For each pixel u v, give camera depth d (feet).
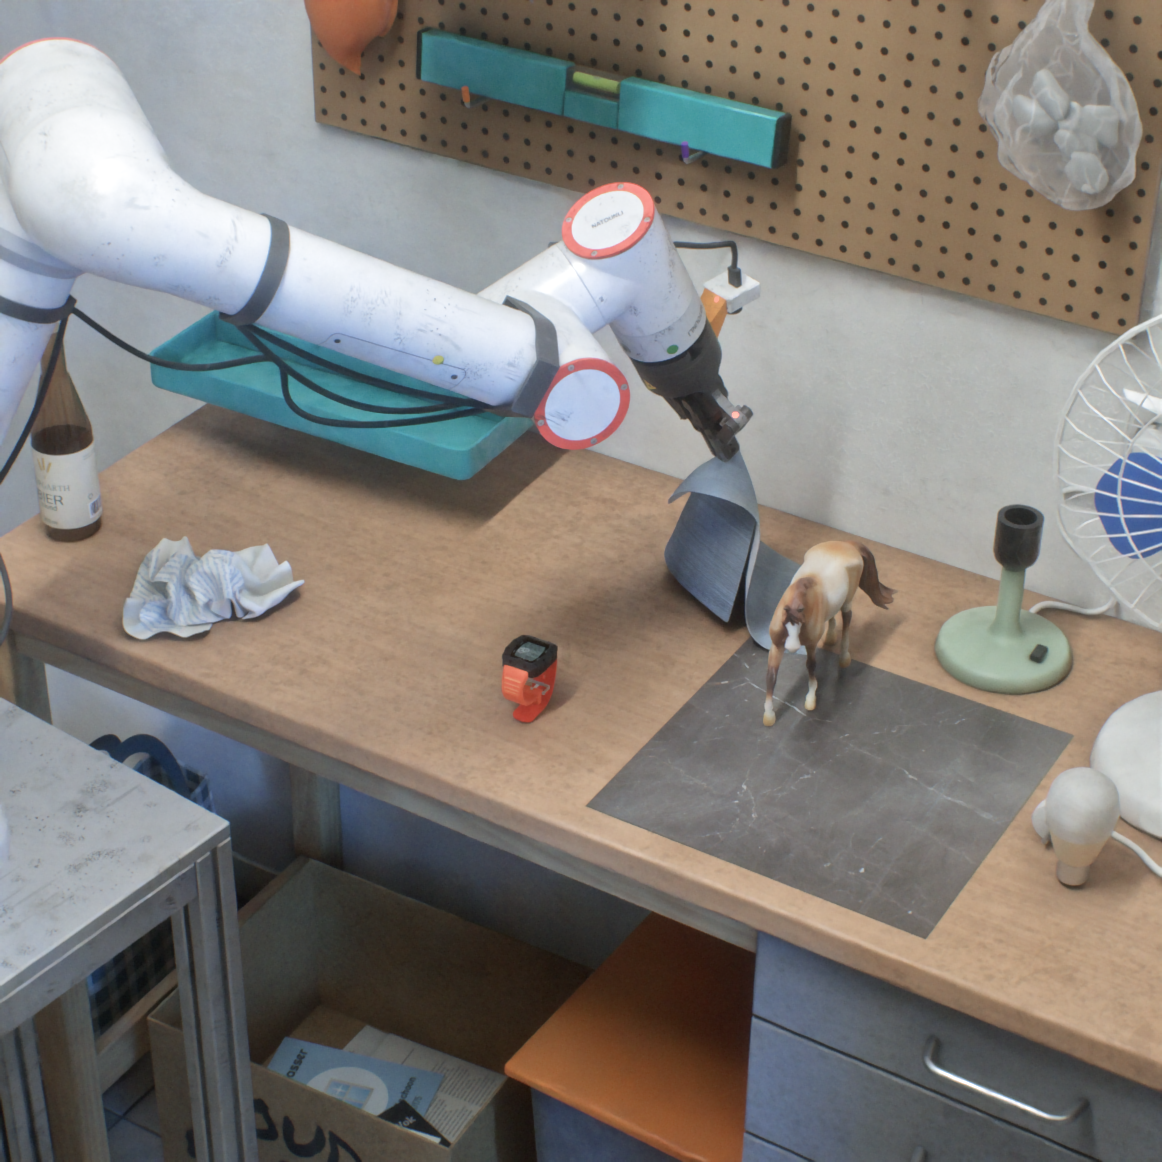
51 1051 8.798
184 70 8.582
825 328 7.663
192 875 6.436
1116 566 7.508
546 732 7.034
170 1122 9.166
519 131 7.839
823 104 7.202
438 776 6.861
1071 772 6.342
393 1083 9.633
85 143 5.565
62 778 6.622
